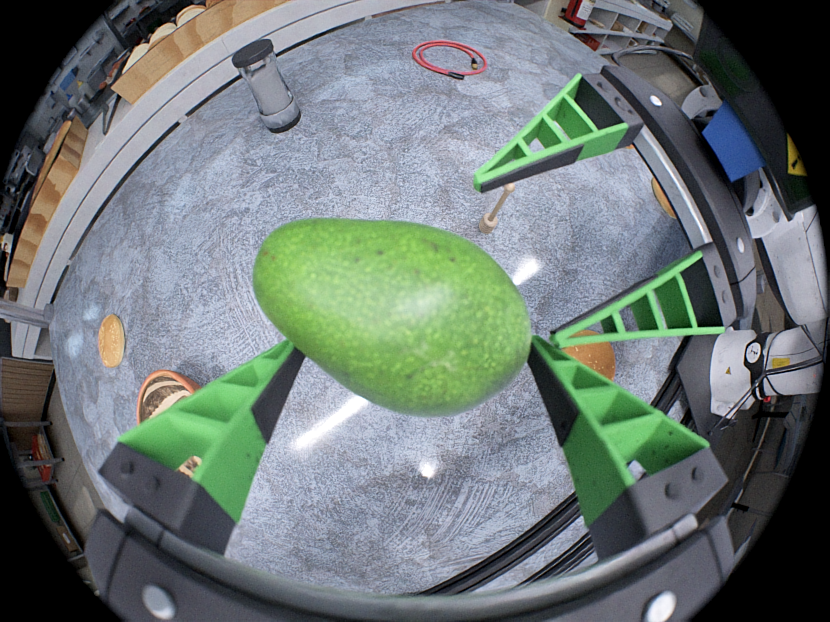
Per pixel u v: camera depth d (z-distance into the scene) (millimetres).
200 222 393
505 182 88
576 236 386
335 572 305
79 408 330
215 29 414
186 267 380
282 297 68
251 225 389
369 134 414
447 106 425
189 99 565
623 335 70
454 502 328
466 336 67
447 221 388
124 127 437
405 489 332
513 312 75
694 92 60
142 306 370
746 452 968
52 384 1051
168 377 289
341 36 476
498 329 70
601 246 384
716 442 286
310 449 340
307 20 571
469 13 505
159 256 384
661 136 67
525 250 382
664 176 73
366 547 315
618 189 403
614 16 973
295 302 67
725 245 56
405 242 70
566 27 1079
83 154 404
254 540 311
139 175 420
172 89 481
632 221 393
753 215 56
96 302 372
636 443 51
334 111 424
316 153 409
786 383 108
